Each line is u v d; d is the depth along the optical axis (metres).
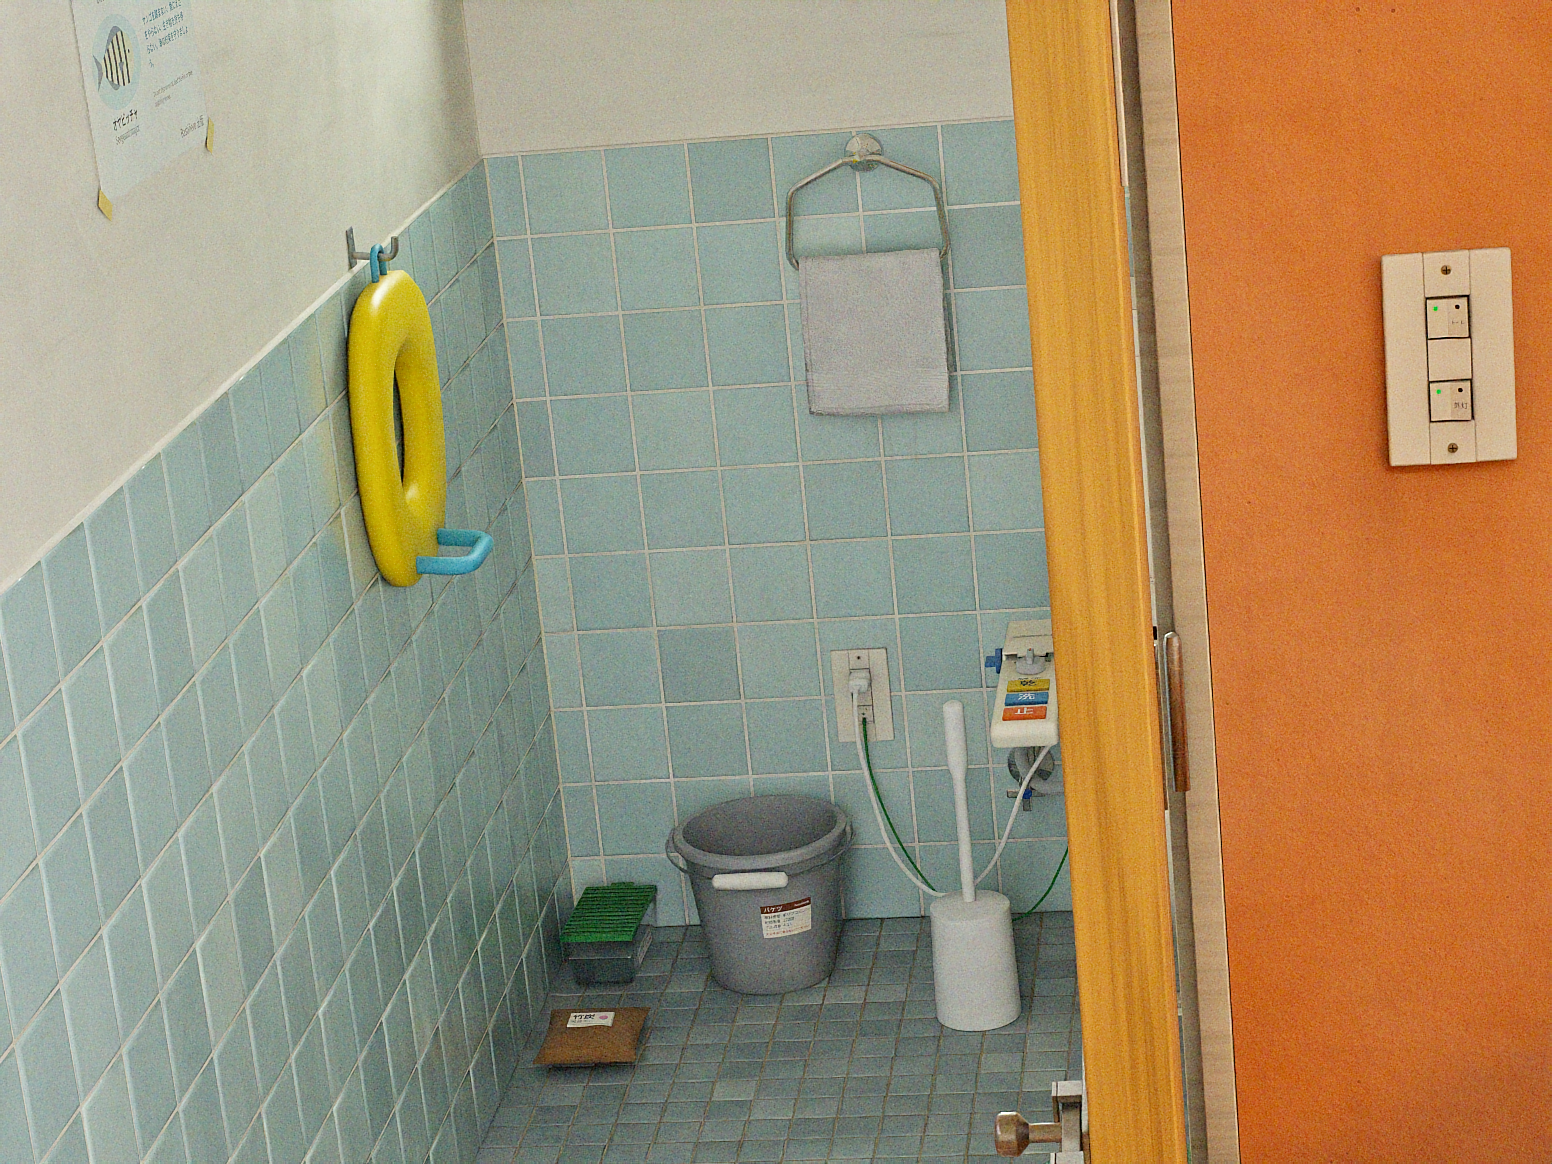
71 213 2.624
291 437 3.155
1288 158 1.844
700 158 3.978
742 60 3.945
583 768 4.234
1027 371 4.009
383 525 3.379
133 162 2.771
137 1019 2.652
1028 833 4.187
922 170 3.950
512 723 3.999
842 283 3.939
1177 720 1.933
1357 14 1.816
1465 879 1.958
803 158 3.963
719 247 4.008
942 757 4.170
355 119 3.471
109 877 2.606
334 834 3.227
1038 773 4.149
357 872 3.300
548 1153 3.709
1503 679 1.919
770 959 4.032
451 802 3.687
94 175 2.680
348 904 3.262
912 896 4.232
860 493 4.080
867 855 4.222
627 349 4.061
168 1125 2.716
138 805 2.681
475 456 3.884
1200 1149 2.067
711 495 4.104
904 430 4.049
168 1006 2.727
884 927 4.219
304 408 3.203
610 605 4.163
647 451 4.096
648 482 4.108
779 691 4.170
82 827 2.554
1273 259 1.862
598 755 4.226
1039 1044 3.855
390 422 3.382
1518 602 1.904
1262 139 1.842
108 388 2.686
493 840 3.872
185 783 2.798
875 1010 3.986
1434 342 1.857
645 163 3.989
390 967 3.402
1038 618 4.100
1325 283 1.862
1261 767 1.953
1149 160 1.850
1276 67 1.830
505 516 4.020
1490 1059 1.990
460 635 3.774
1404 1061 1.997
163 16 2.868
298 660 3.140
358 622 3.354
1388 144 1.835
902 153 3.947
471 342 3.894
